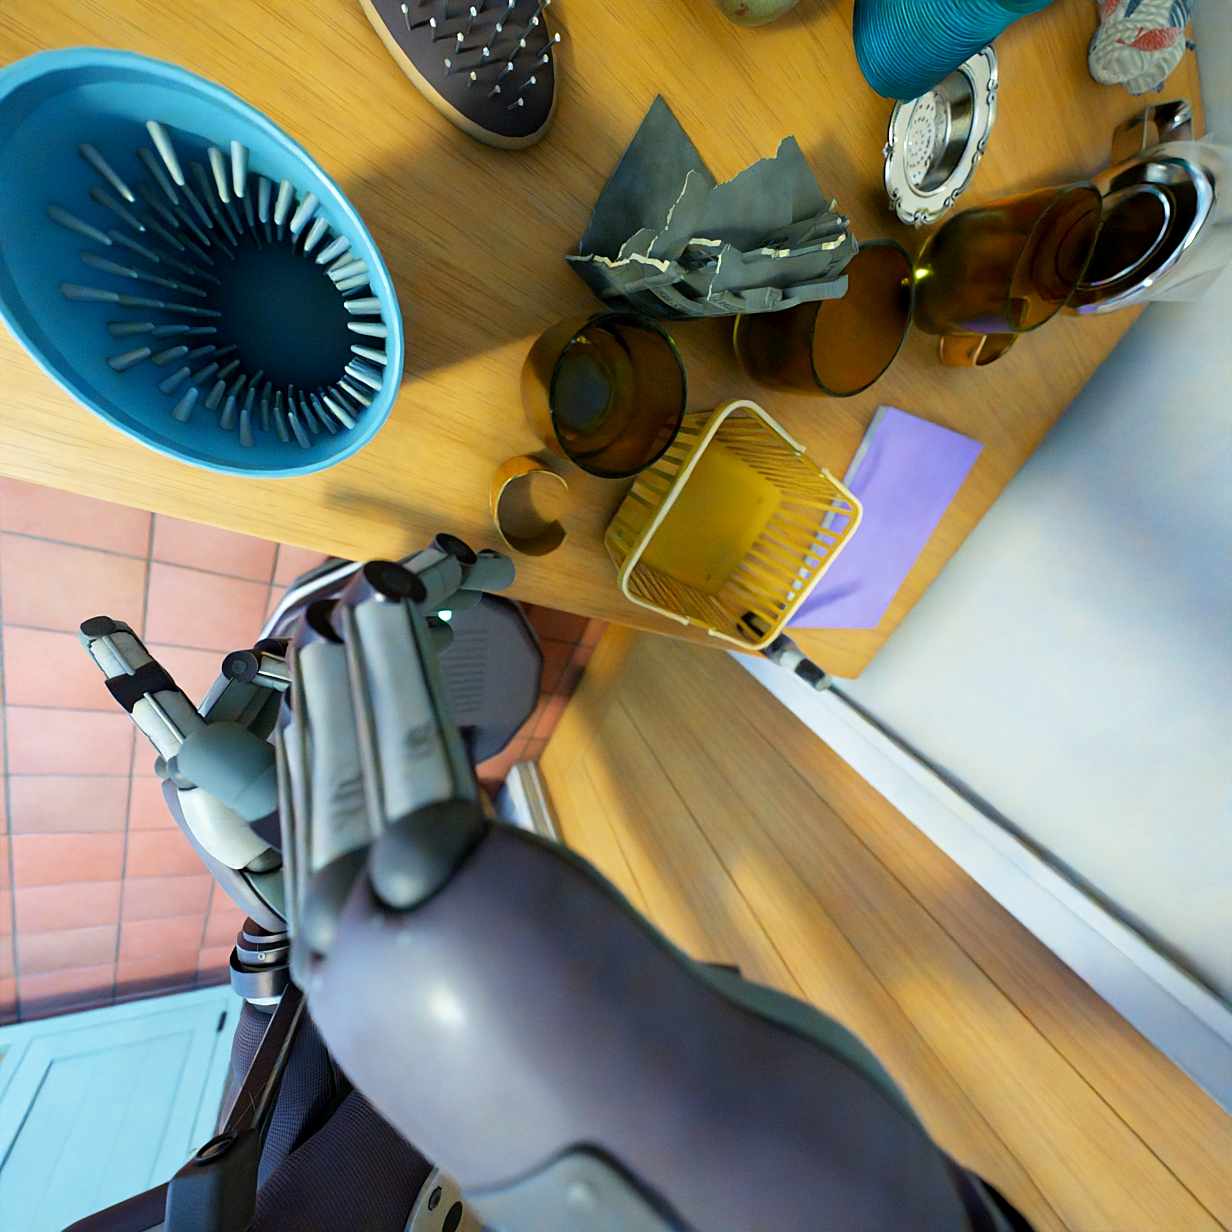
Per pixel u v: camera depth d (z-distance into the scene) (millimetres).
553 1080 54
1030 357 433
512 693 1054
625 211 248
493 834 66
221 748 110
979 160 295
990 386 432
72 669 906
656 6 214
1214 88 356
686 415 327
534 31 191
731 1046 61
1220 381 424
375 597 90
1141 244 318
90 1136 1105
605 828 1178
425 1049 57
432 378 255
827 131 269
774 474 385
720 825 877
